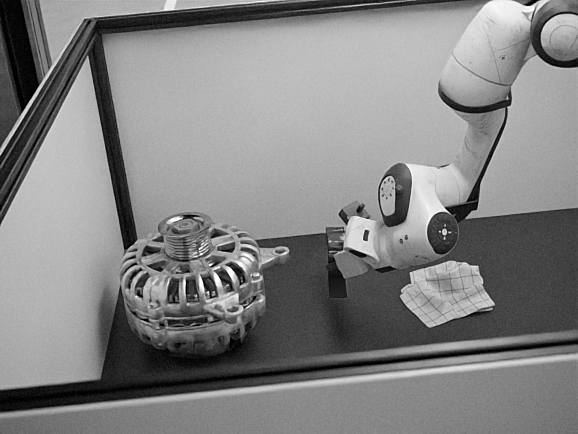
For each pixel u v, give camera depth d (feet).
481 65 4.288
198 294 4.849
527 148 6.367
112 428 2.078
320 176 6.362
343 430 2.127
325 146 6.258
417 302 5.574
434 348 2.153
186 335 4.952
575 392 2.119
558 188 6.533
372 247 4.958
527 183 6.497
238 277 5.018
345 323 5.464
